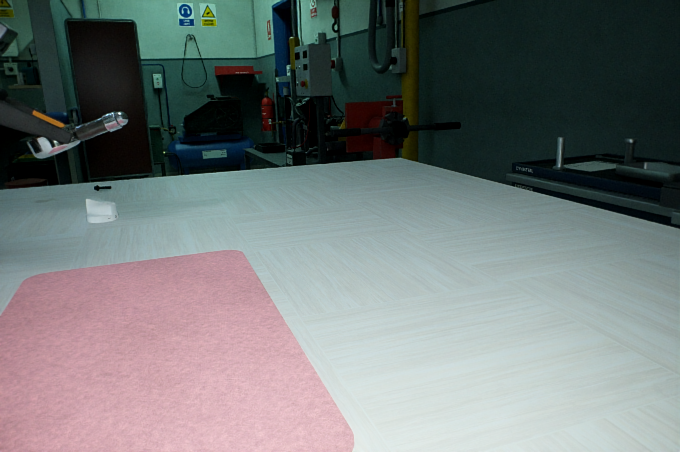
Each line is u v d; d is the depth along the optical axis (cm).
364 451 30.1
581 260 60.7
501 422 32.3
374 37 358.9
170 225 82.5
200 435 31.5
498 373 37.7
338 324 46.3
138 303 51.5
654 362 38.5
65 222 86.6
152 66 671.5
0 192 115.7
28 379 38.3
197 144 670.8
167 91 684.8
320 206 92.3
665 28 183.6
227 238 74.3
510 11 253.4
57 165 422.2
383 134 200.7
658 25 185.8
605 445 30.0
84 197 107.1
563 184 166.2
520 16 247.6
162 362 40.2
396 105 200.4
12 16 605.0
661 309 47.3
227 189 110.9
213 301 51.5
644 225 74.2
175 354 41.3
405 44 311.4
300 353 40.9
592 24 211.2
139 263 63.6
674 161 181.6
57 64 427.4
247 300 51.4
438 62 315.3
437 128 205.4
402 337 43.6
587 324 44.8
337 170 131.4
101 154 493.9
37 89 436.2
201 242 72.7
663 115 188.2
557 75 231.3
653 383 35.9
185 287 55.4
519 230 73.7
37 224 85.8
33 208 98.2
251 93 725.4
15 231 81.8
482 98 281.2
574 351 40.5
